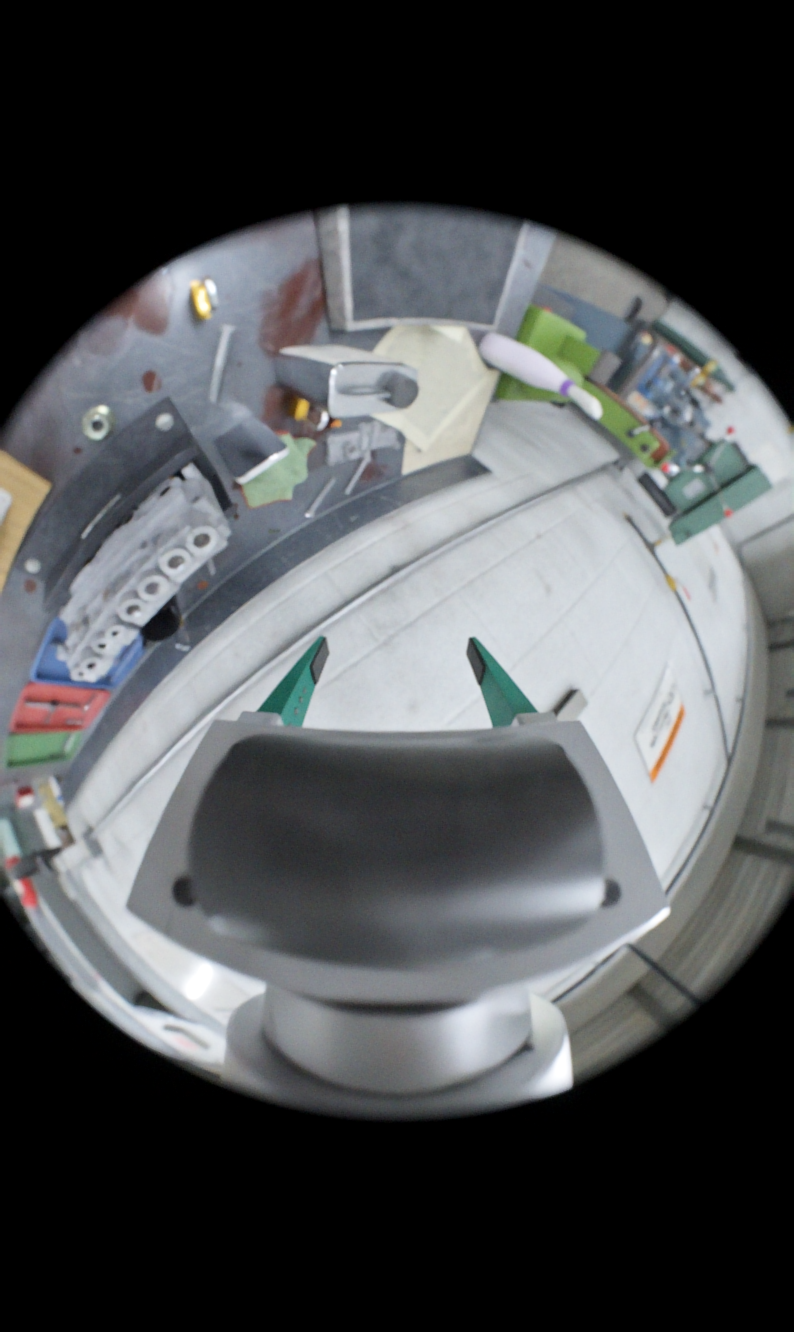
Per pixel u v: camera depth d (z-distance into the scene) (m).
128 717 0.370
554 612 0.504
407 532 0.507
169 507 0.158
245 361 0.119
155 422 0.109
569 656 0.489
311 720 0.430
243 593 0.441
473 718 0.451
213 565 0.386
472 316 0.126
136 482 0.133
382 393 0.152
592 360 0.191
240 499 0.311
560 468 0.622
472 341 0.198
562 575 0.525
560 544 0.544
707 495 0.333
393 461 0.452
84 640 0.126
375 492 0.503
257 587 0.445
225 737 0.057
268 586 0.447
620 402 0.242
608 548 0.569
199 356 0.080
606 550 0.566
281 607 0.459
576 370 0.227
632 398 0.319
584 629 0.505
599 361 0.181
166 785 0.371
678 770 0.467
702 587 0.644
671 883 0.339
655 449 0.255
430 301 0.098
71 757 0.287
